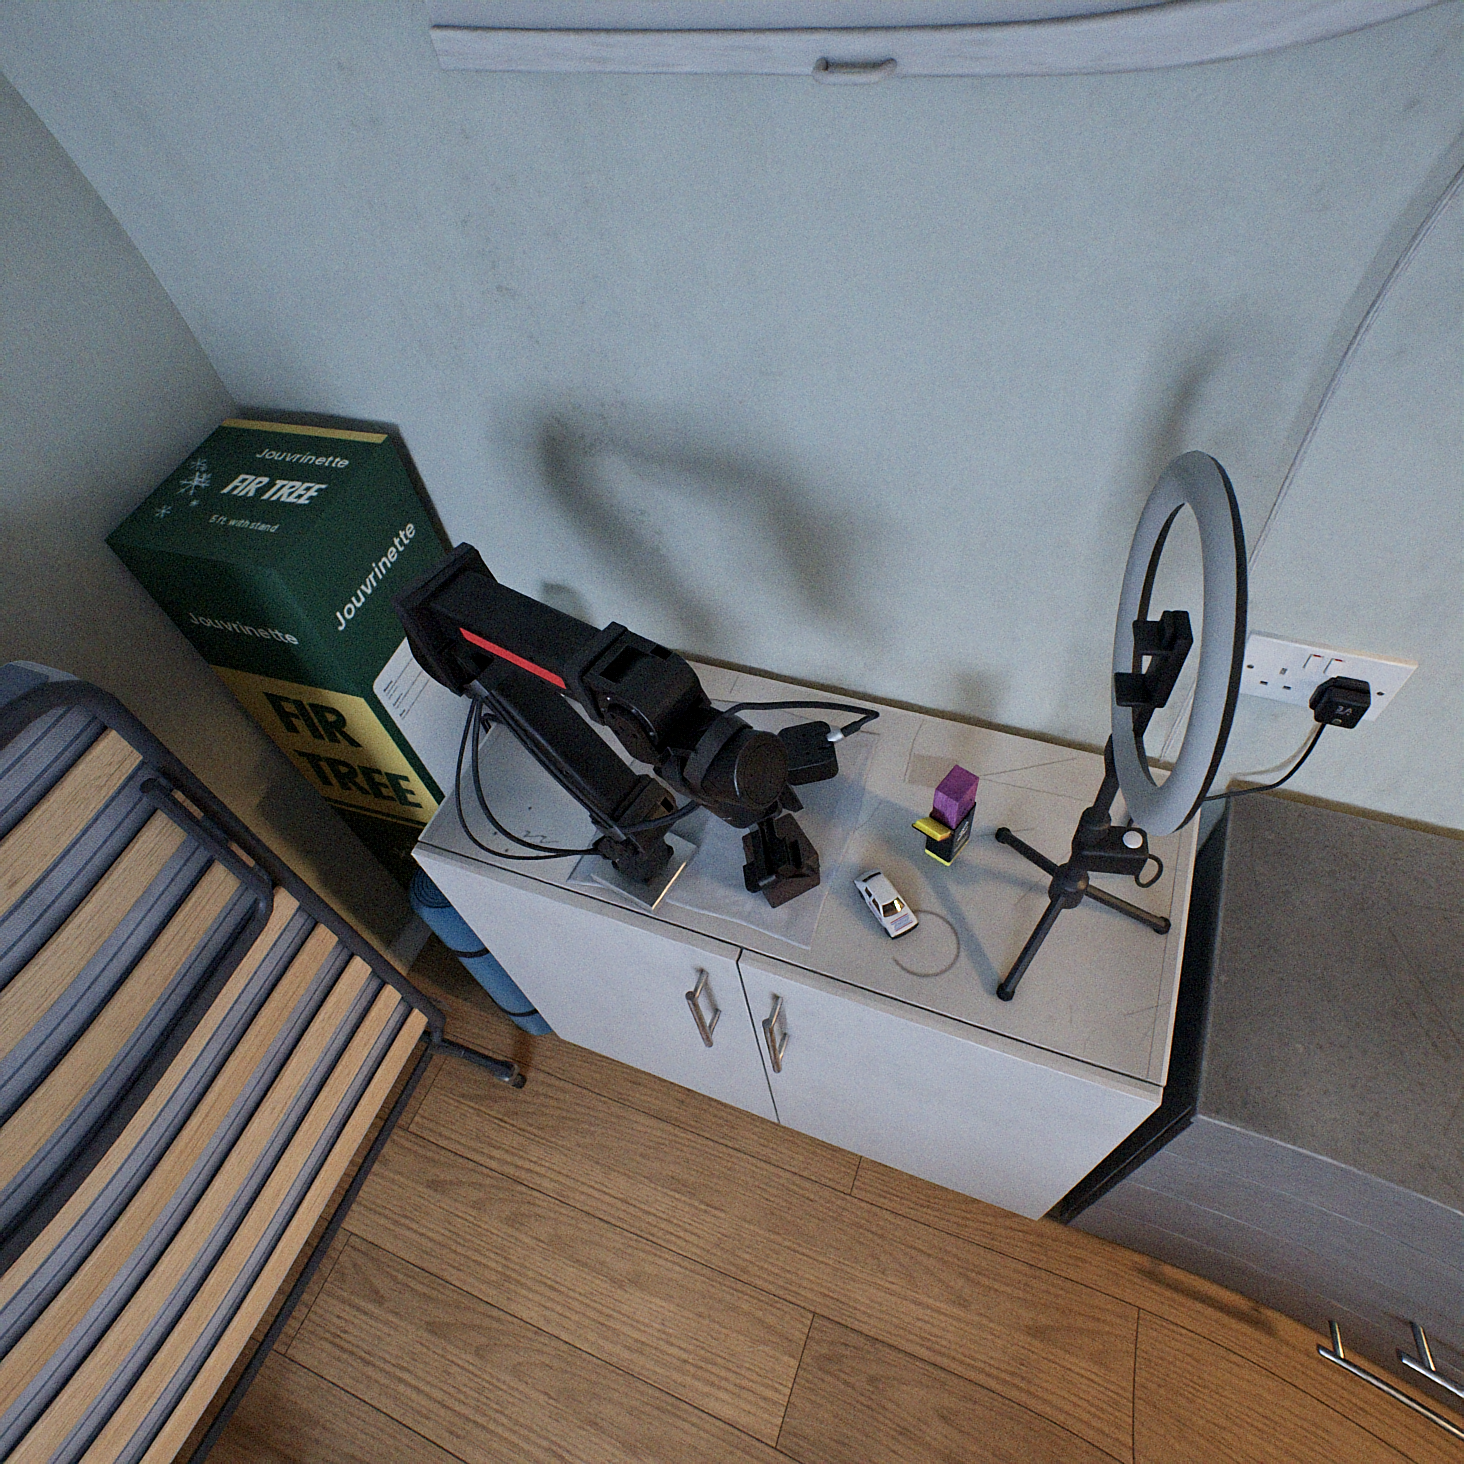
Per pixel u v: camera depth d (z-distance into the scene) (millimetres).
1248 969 923
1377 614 821
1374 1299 1106
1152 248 655
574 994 1385
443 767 1356
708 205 757
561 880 1075
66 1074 835
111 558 1104
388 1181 1656
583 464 1058
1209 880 1091
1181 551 850
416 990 1343
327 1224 1622
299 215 922
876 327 789
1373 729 927
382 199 870
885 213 708
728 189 740
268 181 903
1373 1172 807
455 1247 1578
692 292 828
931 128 648
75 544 1059
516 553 1245
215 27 807
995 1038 914
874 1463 1342
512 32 680
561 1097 1713
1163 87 584
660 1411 1406
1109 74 588
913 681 1143
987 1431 1349
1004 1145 1159
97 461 1060
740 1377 1420
